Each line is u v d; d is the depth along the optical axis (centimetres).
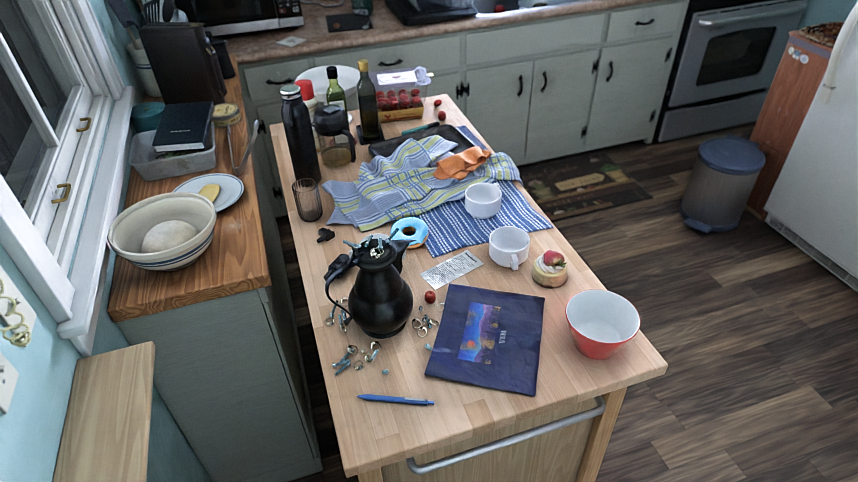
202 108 167.4
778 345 219.1
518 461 127.8
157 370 133.7
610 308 111.1
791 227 256.5
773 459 183.4
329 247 135.4
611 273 253.4
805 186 244.5
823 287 242.5
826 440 187.9
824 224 239.8
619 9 275.6
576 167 320.3
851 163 222.3
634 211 288.3
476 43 261.2
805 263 254.4
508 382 102.8
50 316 92.9
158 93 196.3
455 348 109.9
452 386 103.5
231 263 127.5
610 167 319.1
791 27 312.1
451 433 96.1
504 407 99.7
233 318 131.2
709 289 243.7
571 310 109.7
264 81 240.3
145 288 122.0
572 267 127.3
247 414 154.7
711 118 336.6
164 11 184.2
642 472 181.4
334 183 151.2
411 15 255.0
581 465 139.8
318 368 217.6
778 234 270.6
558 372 105.2
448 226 140.0
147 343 100.9
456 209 145.3
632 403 201.2
